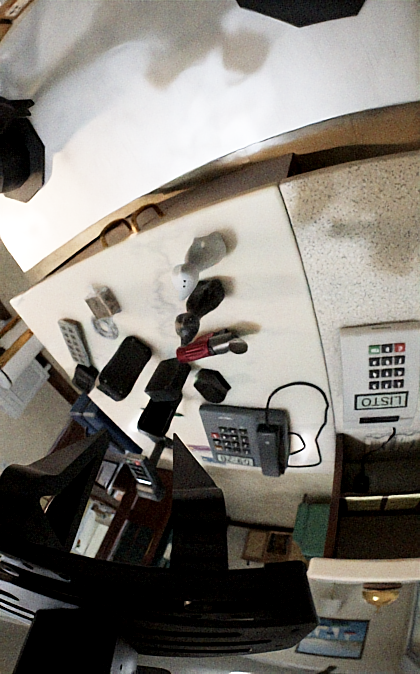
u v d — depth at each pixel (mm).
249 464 657
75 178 463
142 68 299
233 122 331
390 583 309
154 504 3173
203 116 336
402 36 163
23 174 452
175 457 131
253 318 430
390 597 290
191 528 84
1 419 2163
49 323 635
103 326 567
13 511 80
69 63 302
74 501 120
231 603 72
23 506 84
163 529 2852
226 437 628
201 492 94
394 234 273
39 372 2438
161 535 2799
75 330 574
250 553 4022
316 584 3373
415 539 402
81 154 425
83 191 479
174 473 116
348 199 270
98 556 2771
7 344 1783
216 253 337
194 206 515
